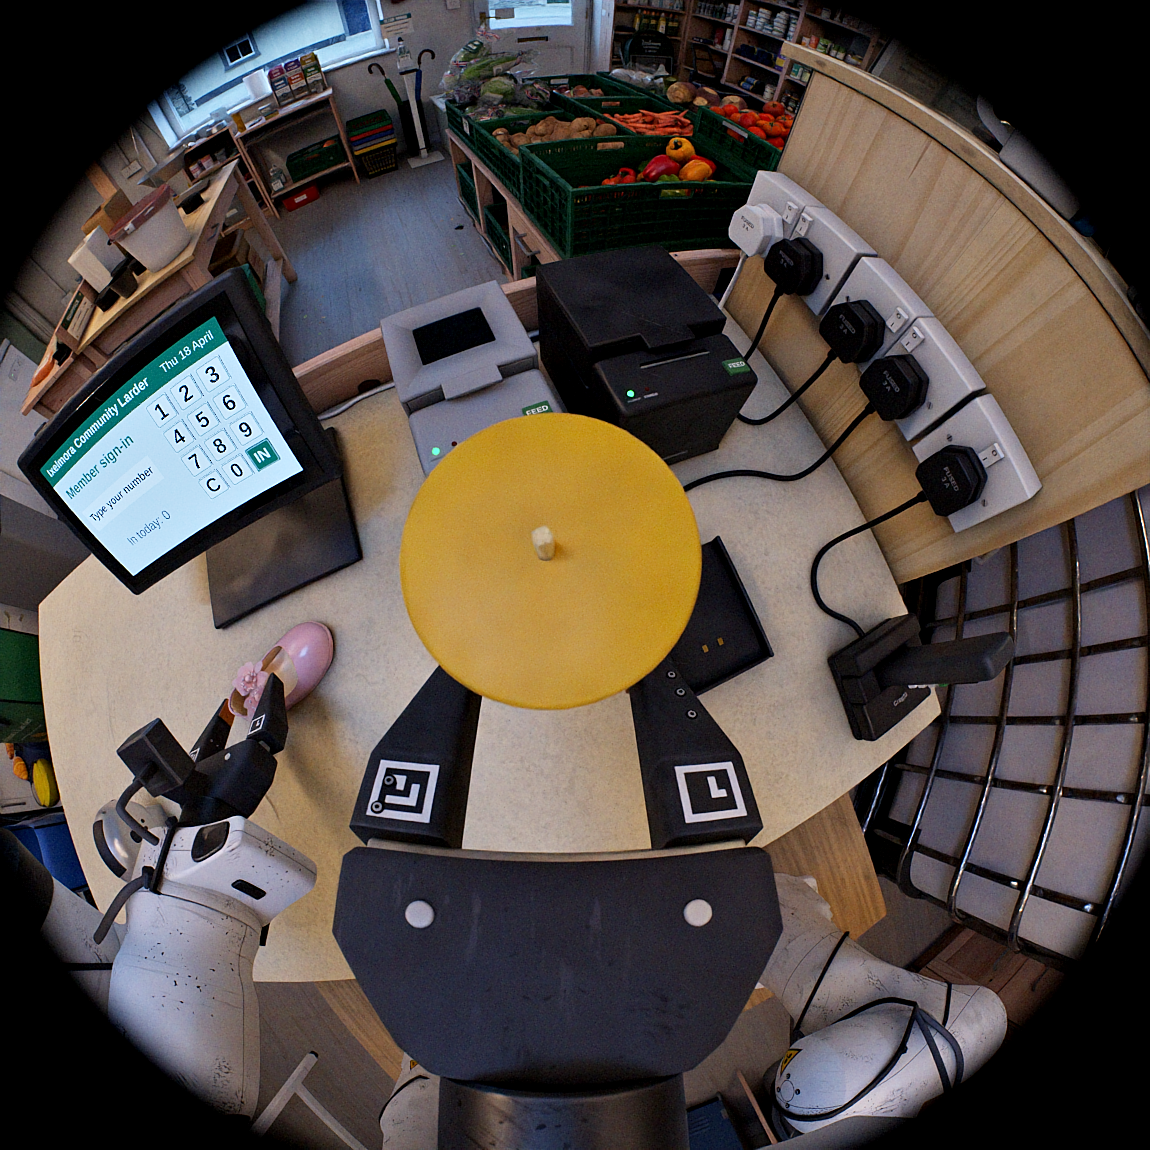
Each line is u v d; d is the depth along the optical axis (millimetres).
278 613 364
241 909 143
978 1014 114
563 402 422
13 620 840
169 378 179
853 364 332
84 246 437
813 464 383
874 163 175
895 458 334
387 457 404
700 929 61
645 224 882
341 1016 385
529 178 847
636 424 297
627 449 66
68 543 1077
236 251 1091
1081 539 535
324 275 1609
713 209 834
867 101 133
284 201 1731
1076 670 472
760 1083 796
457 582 64
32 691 314
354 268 1613
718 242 967
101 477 188
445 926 60
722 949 57
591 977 54
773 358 442
